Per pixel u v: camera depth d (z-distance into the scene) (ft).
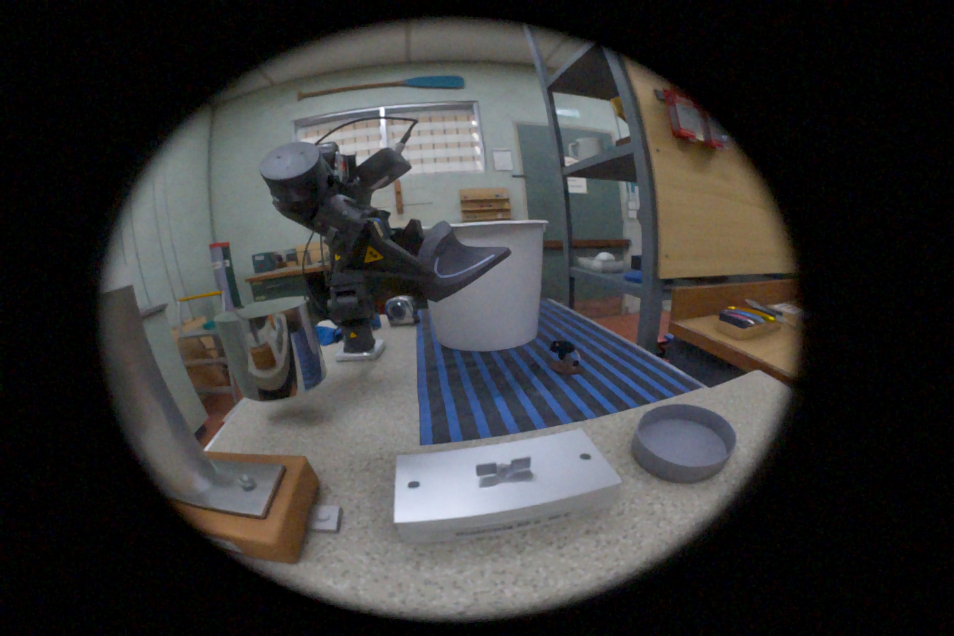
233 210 7.330
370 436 1.158
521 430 1.126
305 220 1.004
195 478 0.437
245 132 6.547
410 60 6.291
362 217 0.966
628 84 1.321
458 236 1.663
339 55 5.352
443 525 0.469
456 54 6.095
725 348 1.206
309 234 7.883
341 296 1.829
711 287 1.581
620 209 8.501
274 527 0.407
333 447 1.086
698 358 1.484
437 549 0.470
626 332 8.072
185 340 5.458
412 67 6.473
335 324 1.932
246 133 6.566
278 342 1.036
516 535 0.490
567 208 2.909
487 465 0.552
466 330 1.902
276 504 0.469
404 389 1.542
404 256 0.912
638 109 1.392
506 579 0.381
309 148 0.824
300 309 1.113
